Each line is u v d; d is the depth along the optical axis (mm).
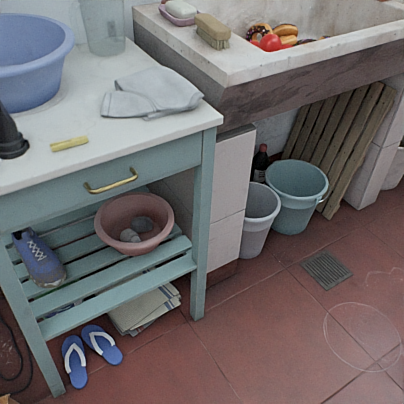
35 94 880
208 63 950
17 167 757
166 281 1203
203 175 1012
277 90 1070
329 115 1748
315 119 1806
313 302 1521
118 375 1297
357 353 1381
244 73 928
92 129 856
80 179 817
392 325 1464
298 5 1466
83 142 813
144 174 903
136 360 1335
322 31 1530
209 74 962
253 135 1174
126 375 1298
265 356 1361
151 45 1167
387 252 1714
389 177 1939
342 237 1768
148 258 1256
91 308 1123
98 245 1287
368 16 1361
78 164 779
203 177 1017
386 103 1535
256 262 1649
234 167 1212
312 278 1602
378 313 1498
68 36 913
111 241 1187
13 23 1001
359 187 1834
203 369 1321
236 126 1133
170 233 1335
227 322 1448
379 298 1545
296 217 1677
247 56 968
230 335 1412
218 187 1226
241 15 1359
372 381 1314
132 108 902
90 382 1278
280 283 1578
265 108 1128
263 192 1618
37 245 1166
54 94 943
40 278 1138
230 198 1292
